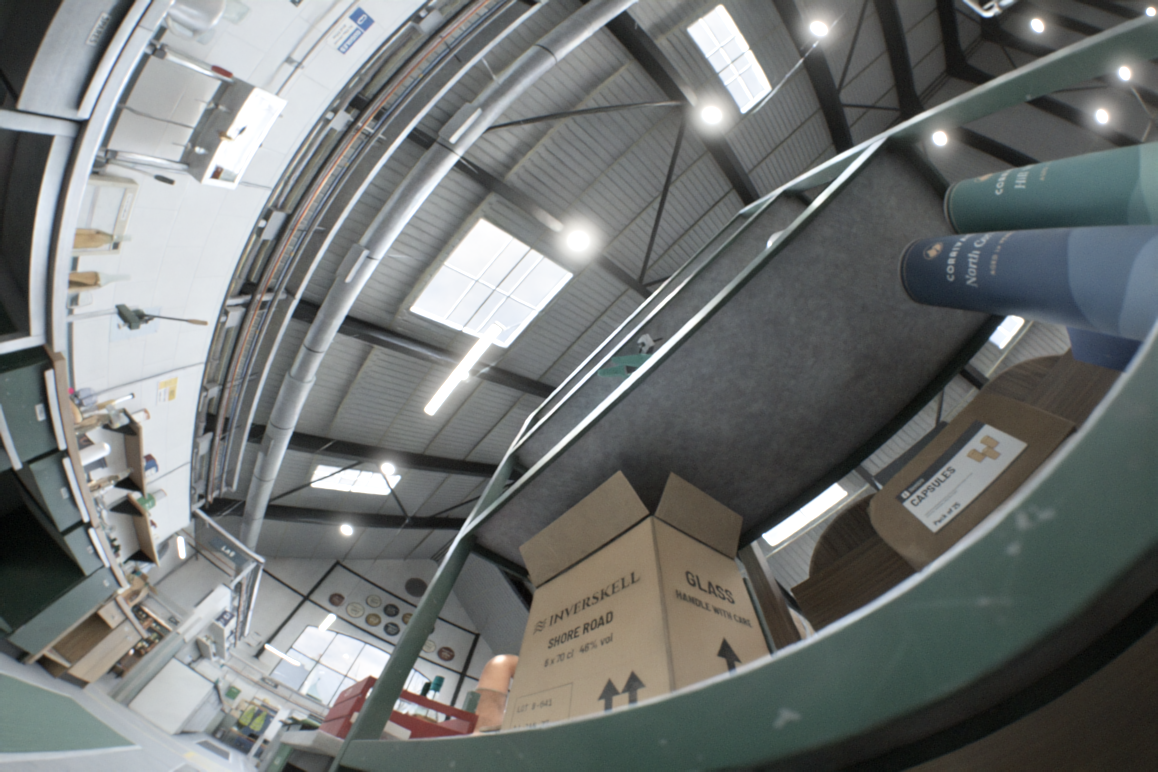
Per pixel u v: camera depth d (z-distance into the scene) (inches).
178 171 33.10
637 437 23.82
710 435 23.46
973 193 9.53
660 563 14.58
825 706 2.55
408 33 47.12
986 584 2.25
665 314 35.89
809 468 24.04
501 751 5.01
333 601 426.73
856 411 22.16
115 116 17.98
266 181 51.81
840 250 18.37
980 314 18.63
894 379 21.08
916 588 2.89
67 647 28.25
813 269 18.99
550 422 41.17
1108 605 3.35
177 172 33.06
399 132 72.11
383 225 162.63
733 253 33.06
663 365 21.89
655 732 3.66
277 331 94.95
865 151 17.00
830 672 2.87
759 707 3.08
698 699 3.77
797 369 21.39
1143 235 3.00
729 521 20.72
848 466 22.87
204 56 21.62
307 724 24.96
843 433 22.84
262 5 20.81
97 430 45.33
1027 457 8.01
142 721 44.42
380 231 164.11
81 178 12.14
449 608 552.22
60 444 22.18
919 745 6.73
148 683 65.08
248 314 76.55
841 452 23.41
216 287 60.25
